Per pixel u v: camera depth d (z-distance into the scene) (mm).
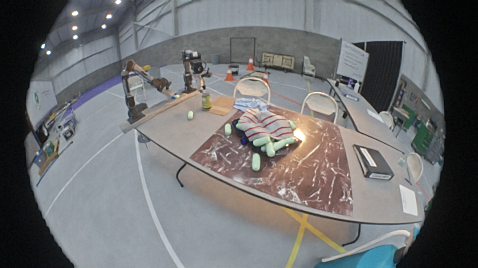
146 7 7149
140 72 701
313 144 640
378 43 1363
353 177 435
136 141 1728
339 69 2196
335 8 2997
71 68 6291
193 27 7227
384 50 1205
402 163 366
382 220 200
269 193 433
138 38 10119
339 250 531
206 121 824
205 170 523
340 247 551
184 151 608
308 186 440
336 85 1843
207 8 5929
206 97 863
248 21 5700
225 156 585
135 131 1944
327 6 3168
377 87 1798
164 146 632
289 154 589
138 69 677
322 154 576
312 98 1307
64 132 1386
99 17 5142
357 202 329
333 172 478
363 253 205
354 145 591
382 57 1369
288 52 5745
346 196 366
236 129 678
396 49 725
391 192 279
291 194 421
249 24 5798
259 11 5036
